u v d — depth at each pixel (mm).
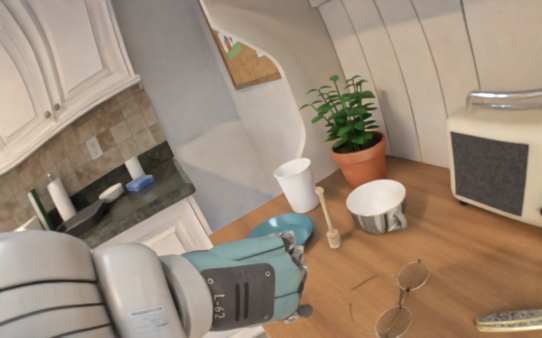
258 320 134
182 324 101
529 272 213
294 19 576
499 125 246
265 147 1482
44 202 1228
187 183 939
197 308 103
